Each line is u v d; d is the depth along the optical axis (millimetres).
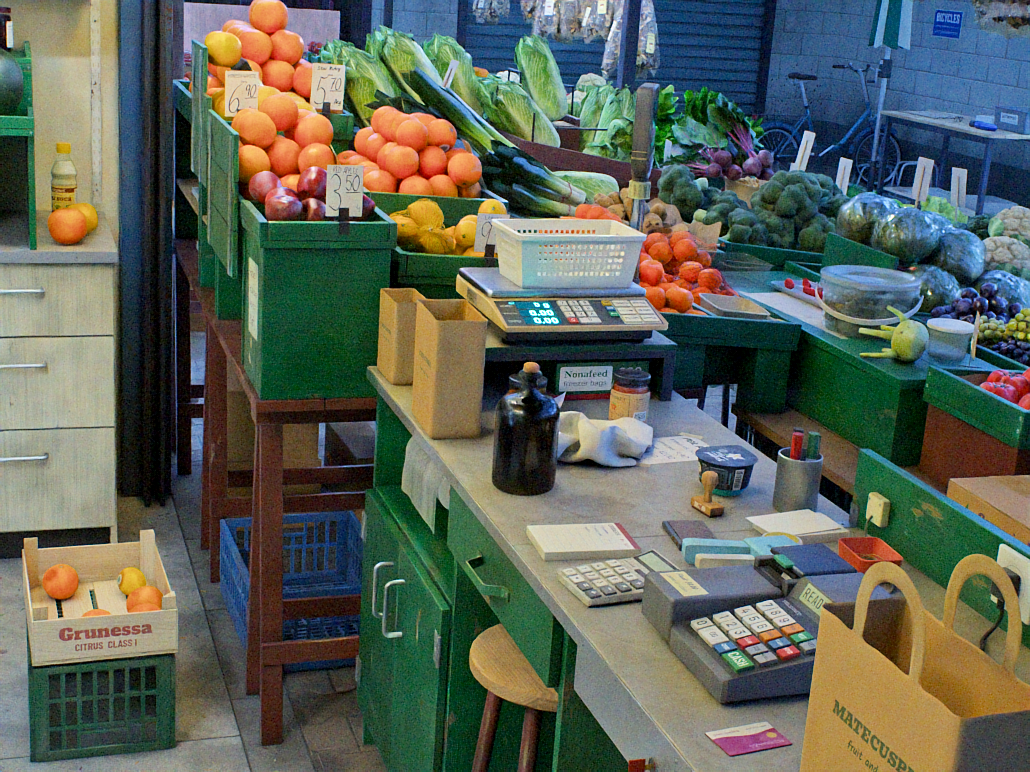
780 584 1985
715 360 3549
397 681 2965
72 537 4255
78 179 4485
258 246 3096
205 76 3698
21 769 3176
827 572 1982
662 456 2693
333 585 4158
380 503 3121
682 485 2551
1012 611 1432
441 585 2721
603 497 2468
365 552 3211
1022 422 2836
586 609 2039
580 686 2031
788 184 4354
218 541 4136
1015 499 2695
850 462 3206
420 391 2775
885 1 10996
